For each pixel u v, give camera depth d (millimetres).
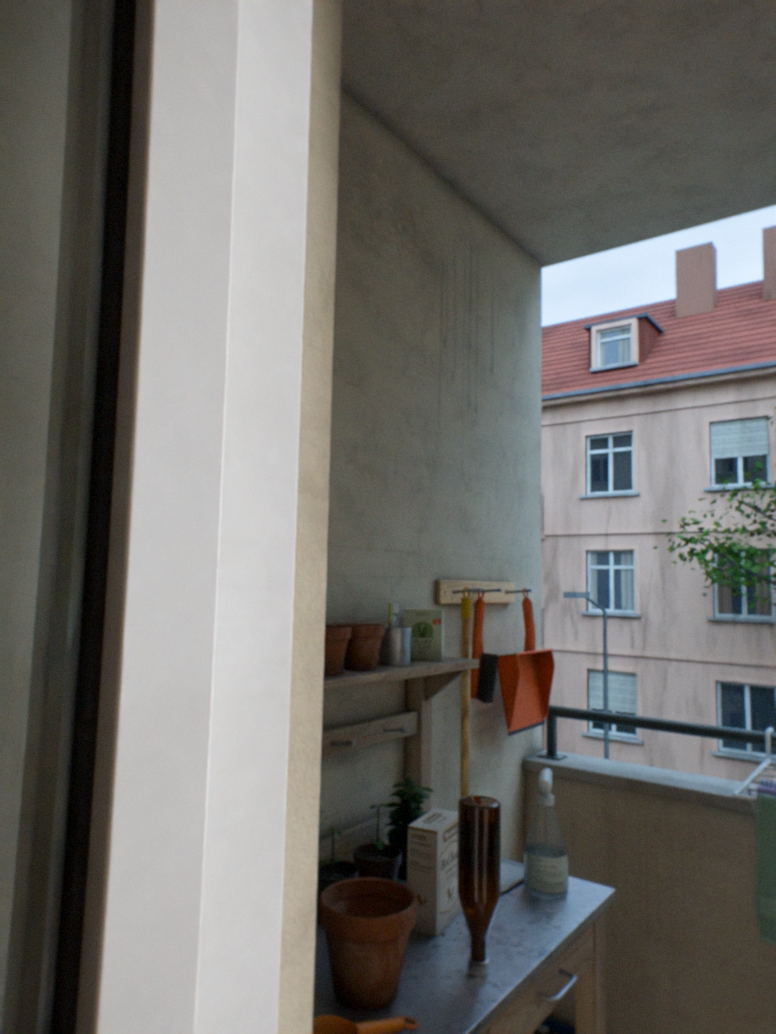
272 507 467
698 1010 1827
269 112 481
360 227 1603
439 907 1210
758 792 1519
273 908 454
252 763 445
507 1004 1039
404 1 1342
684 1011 1845
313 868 572
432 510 1796
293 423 486
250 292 459
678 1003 1854
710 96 1582
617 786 1965
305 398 586
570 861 2045
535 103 1609
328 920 1001
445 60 1485
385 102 1614
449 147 1771
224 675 430
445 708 1807
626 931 1941
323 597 594
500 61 1485
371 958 984
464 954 1145
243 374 452
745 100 1594
